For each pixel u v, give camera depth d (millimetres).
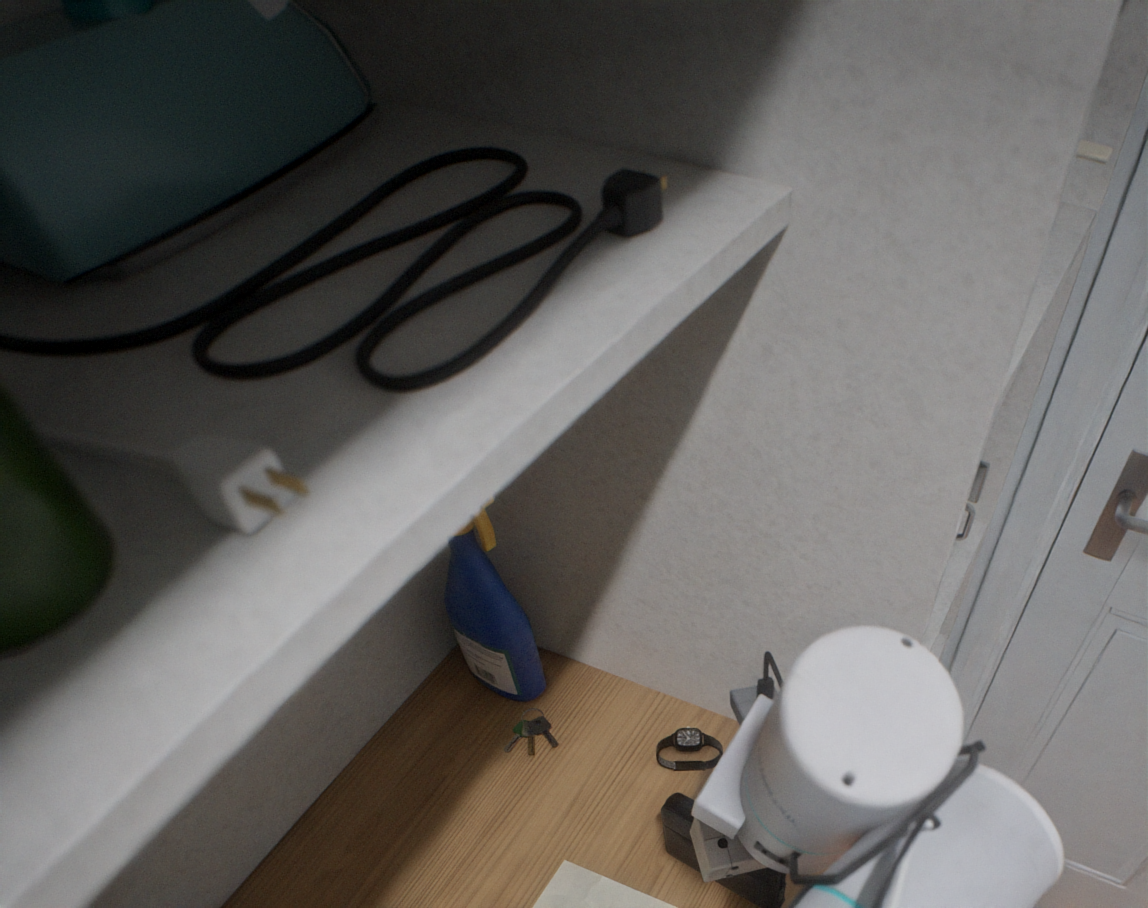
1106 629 1118
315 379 309
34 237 307
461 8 418
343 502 271
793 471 590
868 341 489
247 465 247
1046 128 368
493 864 770
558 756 840
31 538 211
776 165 427
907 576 628
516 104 451
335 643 258
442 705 865
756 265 477
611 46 409
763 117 410
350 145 431
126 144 323
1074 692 1237
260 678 235
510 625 776
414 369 316
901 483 562
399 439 291
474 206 390
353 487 275
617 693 889
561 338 334
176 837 654
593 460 658
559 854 780
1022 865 386
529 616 878
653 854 787
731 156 432
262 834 745
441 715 858
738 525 654
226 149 362
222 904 731
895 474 558
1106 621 1108
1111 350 812
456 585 753
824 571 658
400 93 469
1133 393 846
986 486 975
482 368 319
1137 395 846
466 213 388
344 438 290
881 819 394
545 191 398
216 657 232
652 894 765
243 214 378
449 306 343
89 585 232
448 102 464
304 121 397
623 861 781
